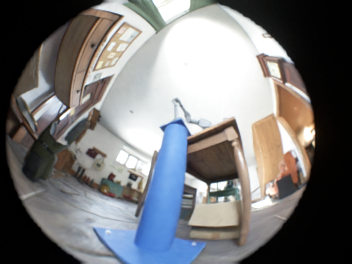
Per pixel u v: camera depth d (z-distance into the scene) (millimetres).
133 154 4003
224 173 1074
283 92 652
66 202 246
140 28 549
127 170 3238
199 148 615
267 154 1465
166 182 326
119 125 2959
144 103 2155
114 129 3184
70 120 1221
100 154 2744
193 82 1536
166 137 515
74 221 137
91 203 521
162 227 201
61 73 291
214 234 221
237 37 458
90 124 2542
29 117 151
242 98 1420
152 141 3269
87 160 2348
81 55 238
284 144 966
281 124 962
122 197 2144
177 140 477
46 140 247
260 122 1557
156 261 66
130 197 2424
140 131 2985
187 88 1667
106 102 2291
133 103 2204
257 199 1968
